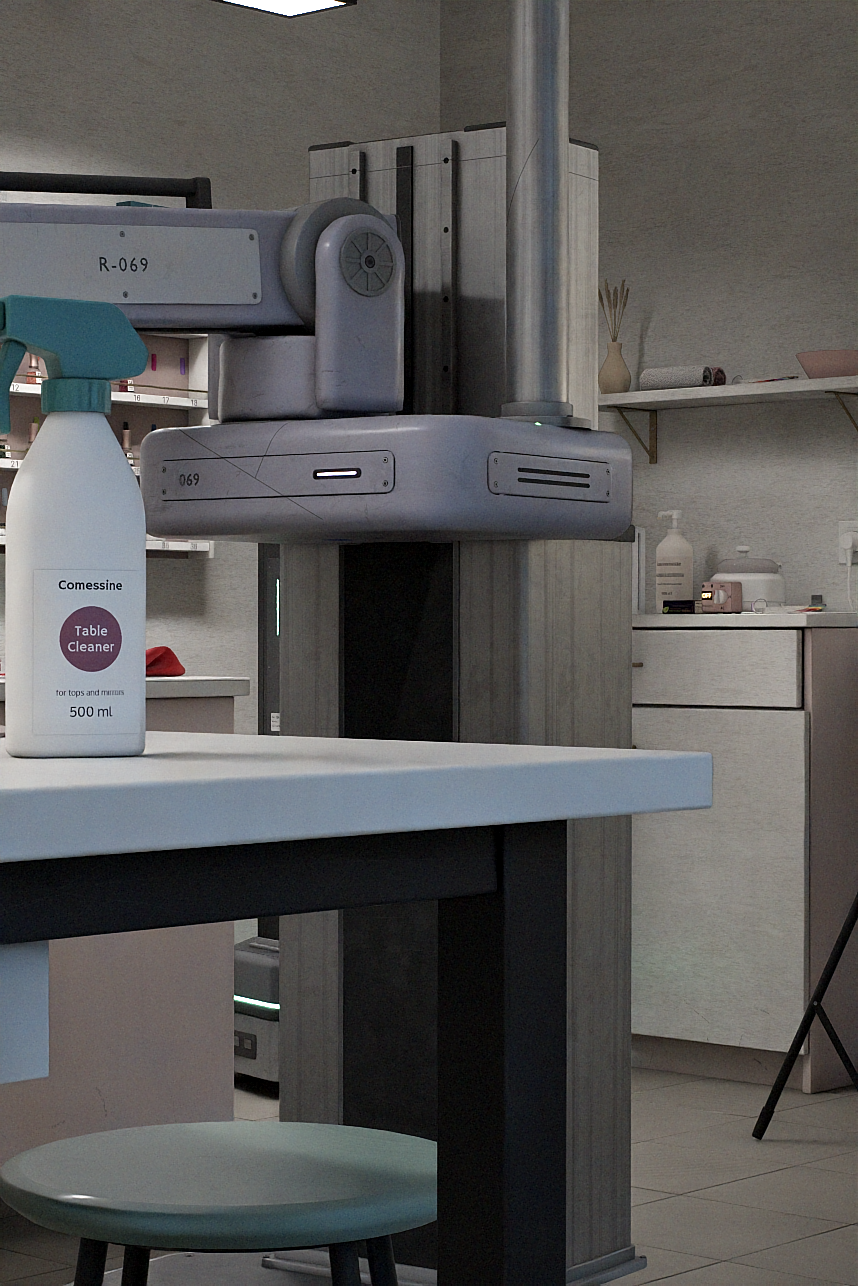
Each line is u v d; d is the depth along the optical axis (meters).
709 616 5.010
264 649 4.980
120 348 1.379
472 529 2.119
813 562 5.301
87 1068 3.701
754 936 4.947
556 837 1.428
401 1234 2.389
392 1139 1.960
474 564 2.344
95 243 2.103
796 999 4.885
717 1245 3.677
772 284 5.365
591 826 2.405
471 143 2.358
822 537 5.287
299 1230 1.724
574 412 2.423
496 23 5.847
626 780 1.390
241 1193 1.772
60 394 1.365
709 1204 3.942
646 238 5.575
